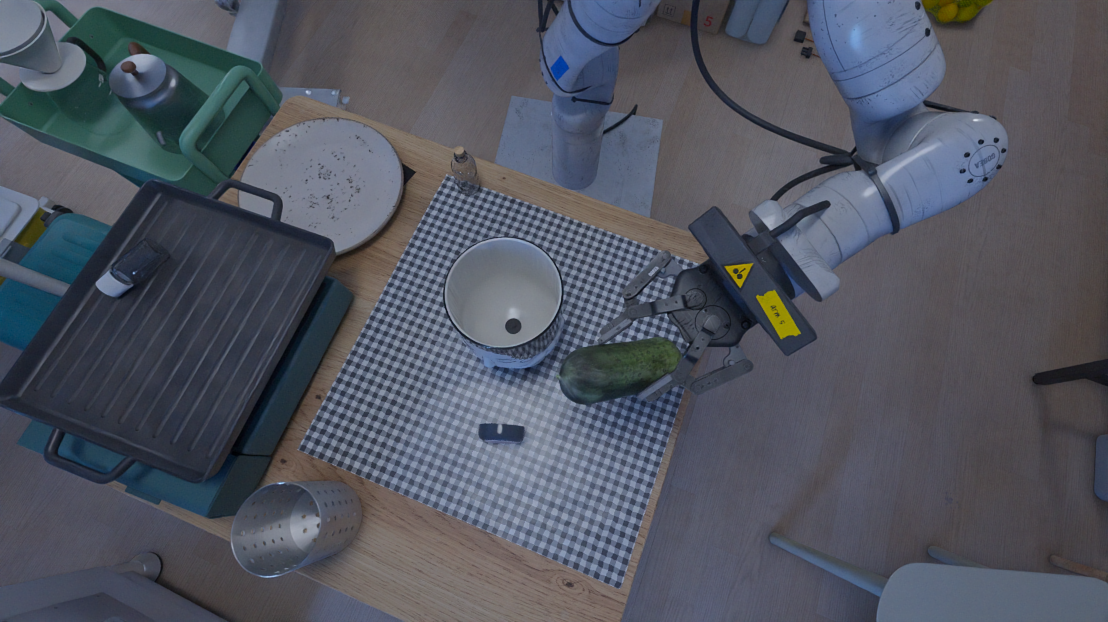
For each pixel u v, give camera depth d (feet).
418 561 2.178
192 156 2.588
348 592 2.135
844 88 1.303
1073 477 4.639
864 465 4.632
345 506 2.071
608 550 2.206
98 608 3.331
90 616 3.223
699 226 1.237
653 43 6.150
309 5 6.220
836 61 1.251
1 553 4.249
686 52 6.118
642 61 6.059
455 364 2.450
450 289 1.900
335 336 2.485
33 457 4.495
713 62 6.078
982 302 5.169
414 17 6.197
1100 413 4.833
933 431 4.744
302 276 2.155
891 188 1.315
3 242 4.137
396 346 2.473
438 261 2.621
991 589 2.899
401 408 2.378
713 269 1.429
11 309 3.888
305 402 2.381
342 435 2.335
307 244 2.202
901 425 4.755
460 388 2.413
